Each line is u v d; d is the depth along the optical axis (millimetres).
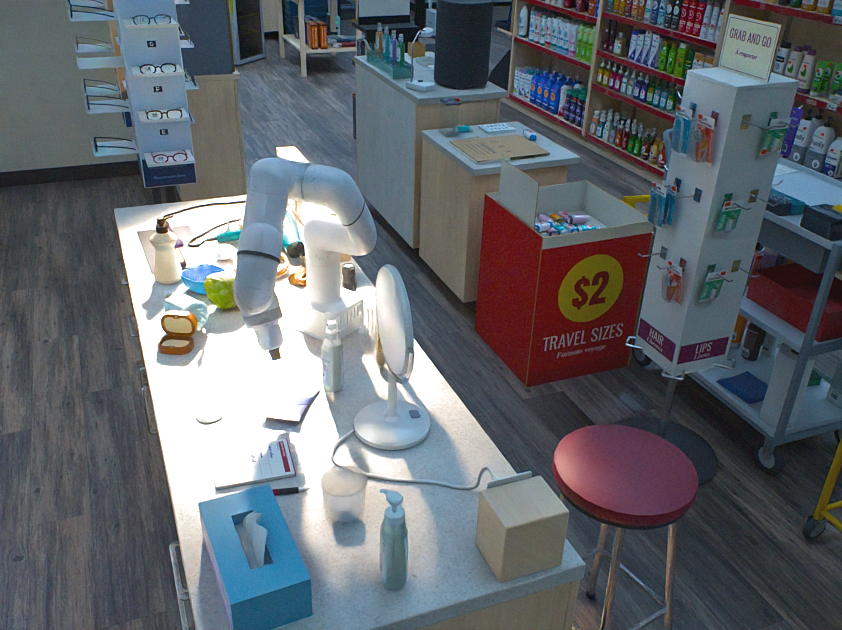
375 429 1556
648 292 2719
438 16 3993
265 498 1305
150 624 2296
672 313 2620
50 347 3564
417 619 1208
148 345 1849
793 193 2873
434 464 1501
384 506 1401
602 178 5627
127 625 2292
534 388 3354
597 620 2336
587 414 3204
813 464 2968
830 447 3057
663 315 2665
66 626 2287
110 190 5235
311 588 1242
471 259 3688
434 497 1423
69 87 5105
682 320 2580
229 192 4911
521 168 3532
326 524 1361
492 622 1279
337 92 7570
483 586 1252
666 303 2640
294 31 9260
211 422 1597
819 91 4243
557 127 6581
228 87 4621
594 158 6007
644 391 3353
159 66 2836
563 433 3093
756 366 3203
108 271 4222
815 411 2947
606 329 3368
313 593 1234
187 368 1768
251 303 1525
